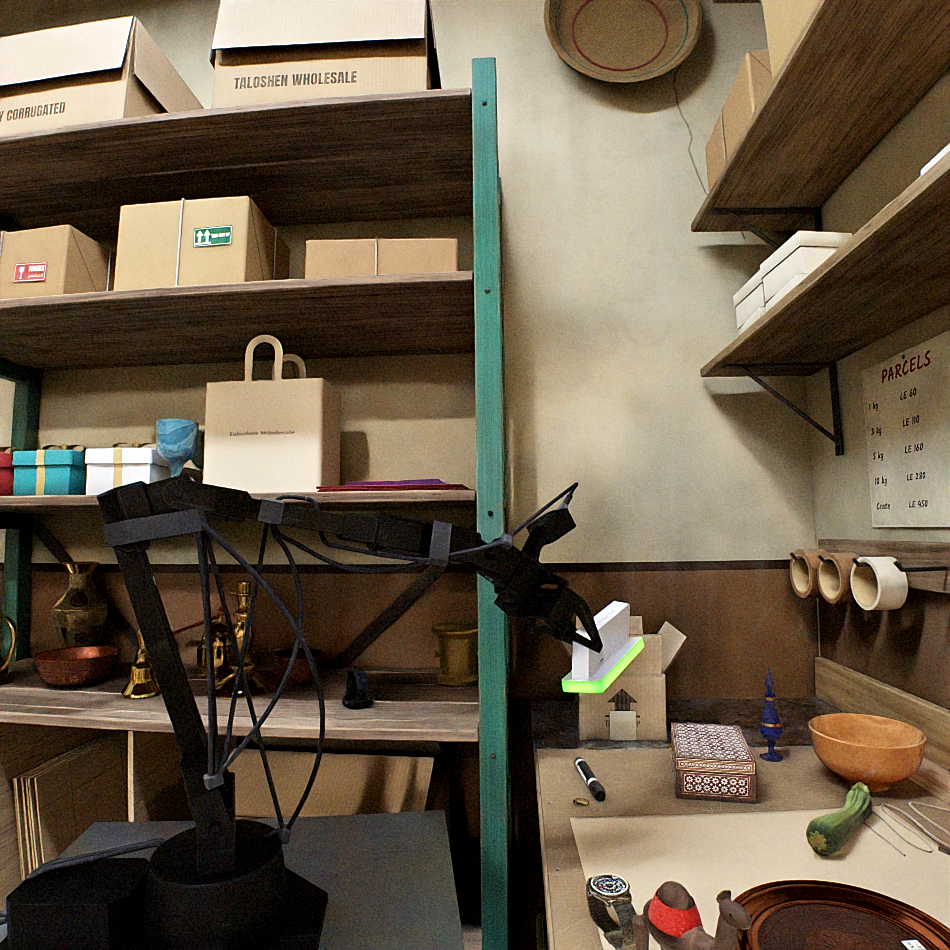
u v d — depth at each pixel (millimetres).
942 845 654
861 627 1148
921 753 783
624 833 730
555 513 725
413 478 1417
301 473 1138
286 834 577
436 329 1252
